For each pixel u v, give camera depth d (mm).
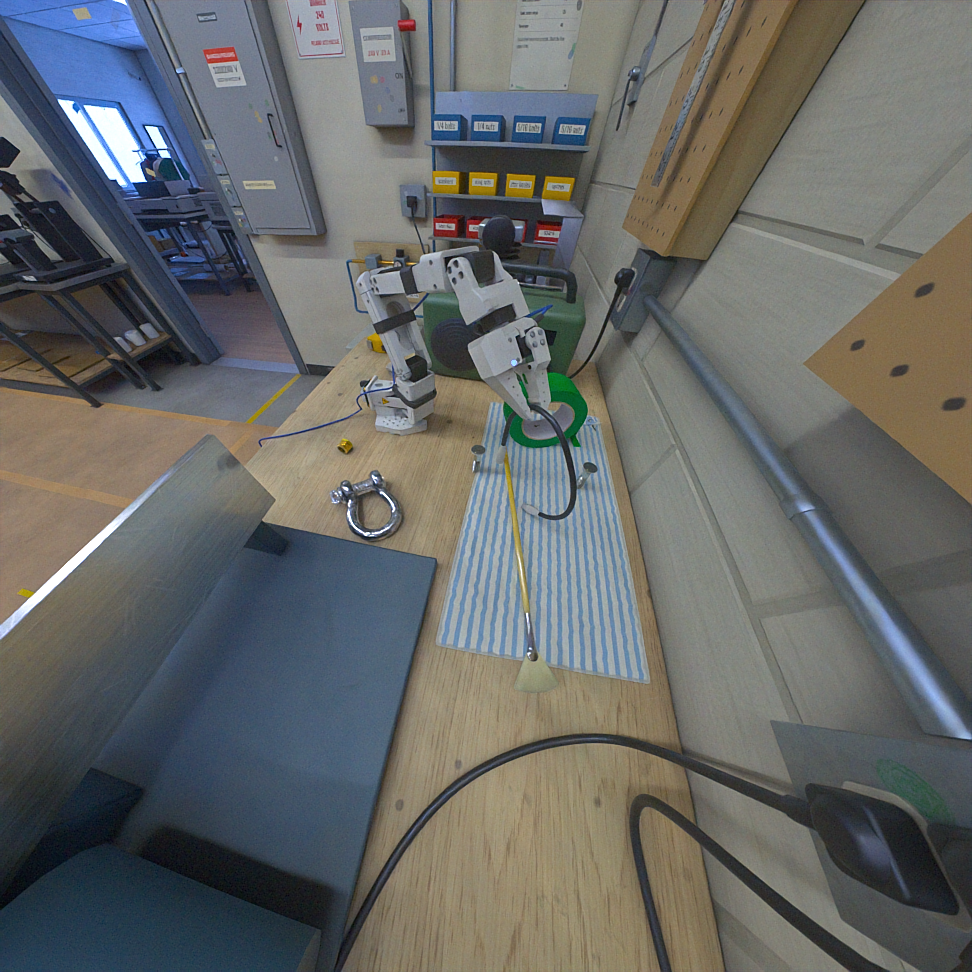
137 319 2057
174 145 4840
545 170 1036
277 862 173
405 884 180
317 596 290
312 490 405
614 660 274
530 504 398
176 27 846
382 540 358
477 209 1177
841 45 186
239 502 233
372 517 379
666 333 348
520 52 840
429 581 305
